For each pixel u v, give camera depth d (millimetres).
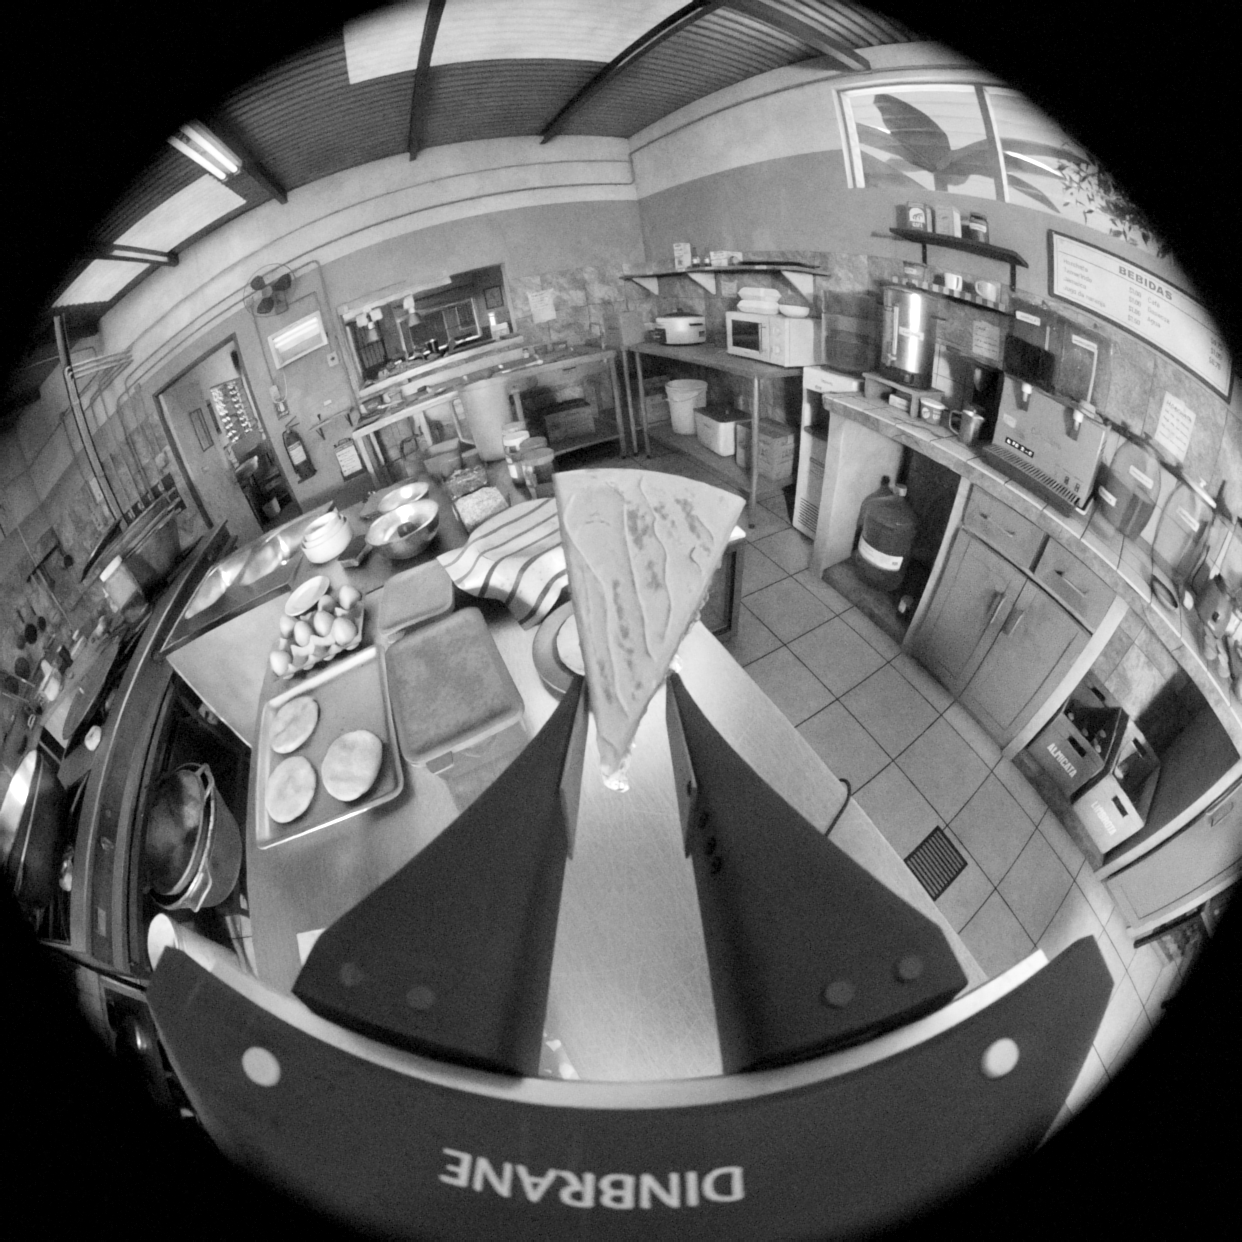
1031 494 801
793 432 2104
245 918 931
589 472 157
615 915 336
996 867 865
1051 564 783
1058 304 553
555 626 598
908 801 1141
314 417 2397
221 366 2815
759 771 426
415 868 58
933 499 1660
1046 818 897
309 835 399
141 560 1104
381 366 5955
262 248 1269
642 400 2811
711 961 57
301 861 371
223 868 859
